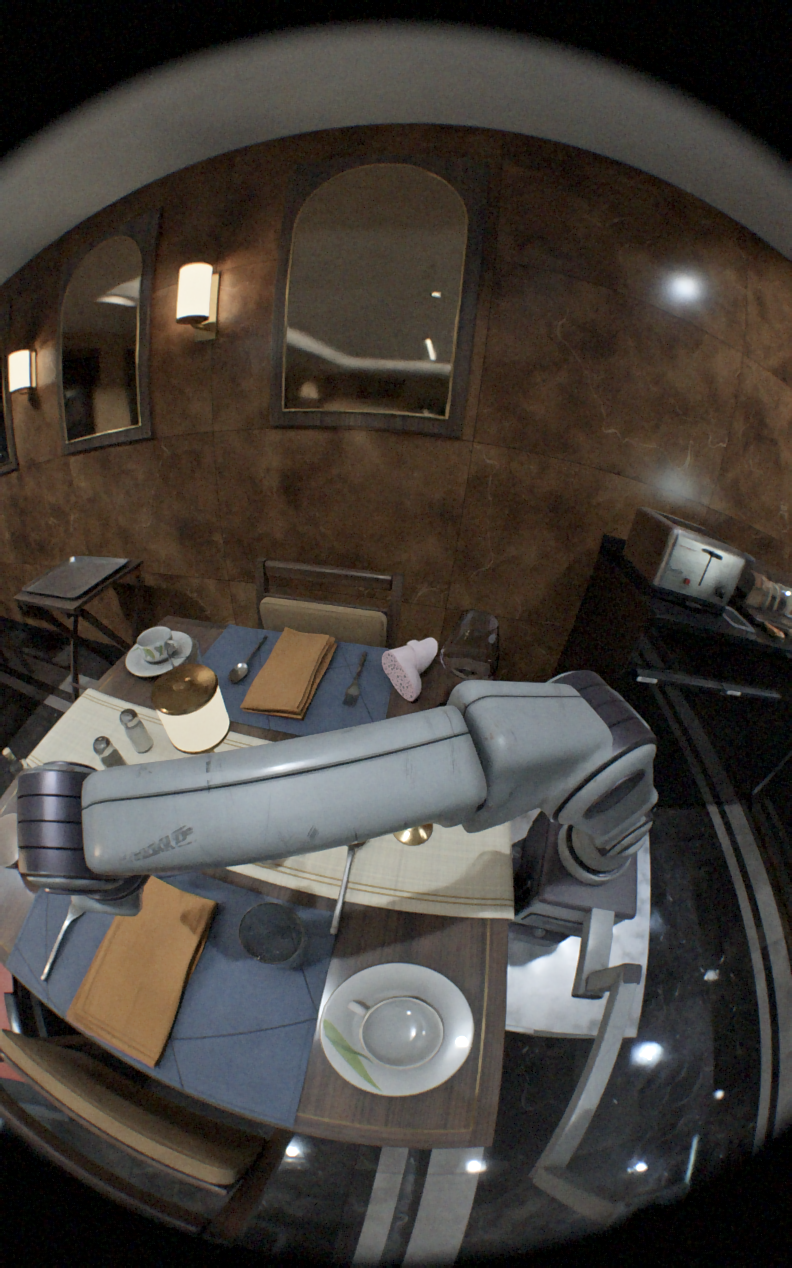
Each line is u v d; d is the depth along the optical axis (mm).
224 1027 236
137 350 840
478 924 383
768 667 789
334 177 473
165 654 725
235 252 660
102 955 249
